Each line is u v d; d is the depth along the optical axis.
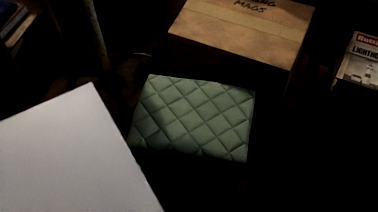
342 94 1.197
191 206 1.328
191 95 1.188
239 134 1.118
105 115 0.662
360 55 1.190
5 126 0.655
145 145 1.106
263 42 1.180
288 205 1.458
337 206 1.454
